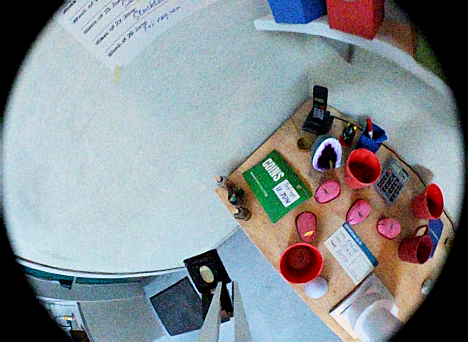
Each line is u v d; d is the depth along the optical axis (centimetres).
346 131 37.9
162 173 39.4
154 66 21.8
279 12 14.2
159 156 35.5
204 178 51.8
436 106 9.7
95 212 30.9
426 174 21.0
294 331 61.1
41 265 17.3
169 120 31.3
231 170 58.4
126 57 17.4
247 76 35.2
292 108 56.2
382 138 27.4
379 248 25.2
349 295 23.1
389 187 29.1
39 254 17.0
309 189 42.8
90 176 25.4
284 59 37.3
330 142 35.6
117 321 65.4
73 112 16.2
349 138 38.5
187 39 21.5
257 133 53.3
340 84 38.4
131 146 29.0
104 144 24.3
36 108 9.3
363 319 13.0
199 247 96.3
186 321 92.5
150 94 24.9
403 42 5.5
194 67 26.5
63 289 42.4
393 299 13.3
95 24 9.5
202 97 32.4
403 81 16.4
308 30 15.1
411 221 21.6
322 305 25.7
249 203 49.3
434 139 14.1
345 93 39.4
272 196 44.1
